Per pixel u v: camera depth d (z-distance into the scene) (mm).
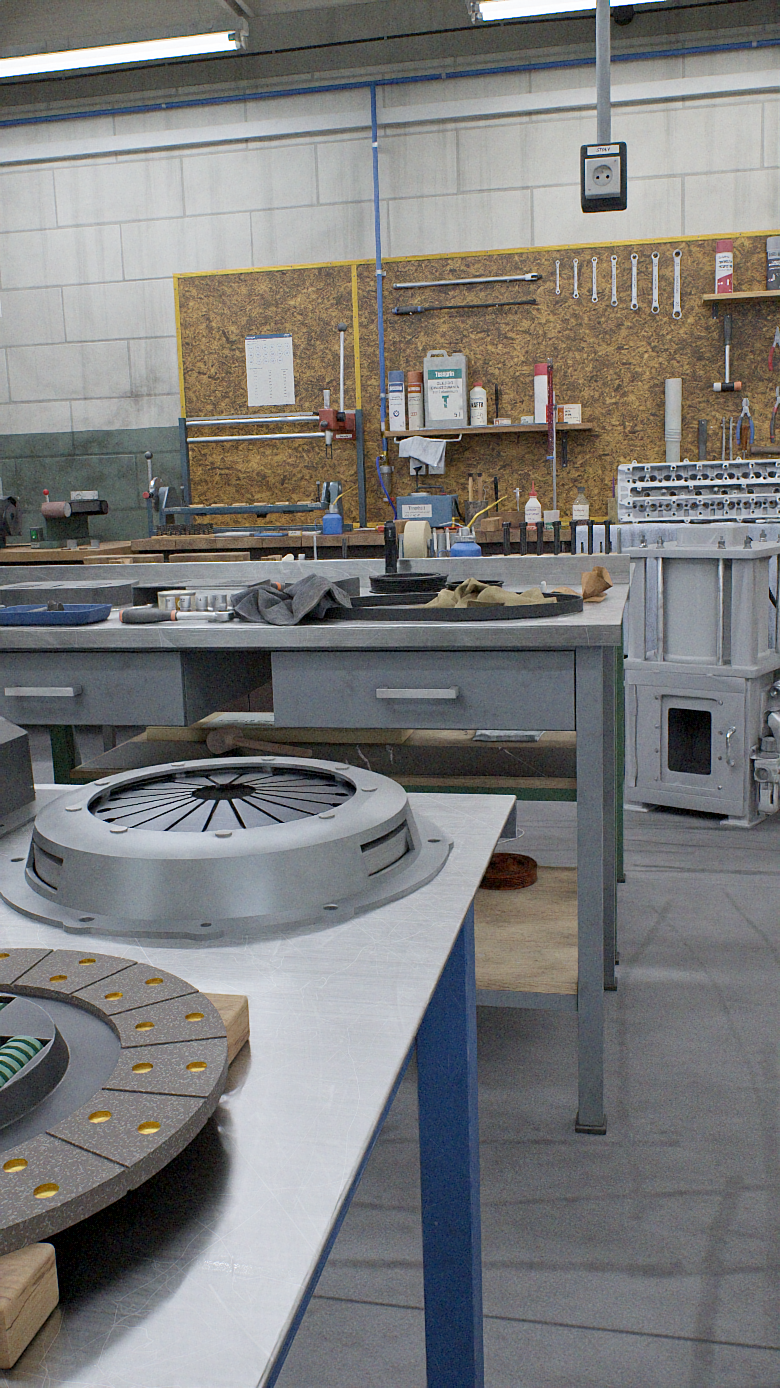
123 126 5199
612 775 2496
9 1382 327
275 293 5164
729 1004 2486
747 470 4417
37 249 5377
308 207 5094
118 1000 503
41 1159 385
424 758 2918
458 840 804
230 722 3270
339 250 5096
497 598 1981
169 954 625
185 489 5292
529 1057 2290
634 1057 2276
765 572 3756
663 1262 1682
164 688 2046
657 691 3808
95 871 680
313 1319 1591
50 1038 453
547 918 2286
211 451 5346
